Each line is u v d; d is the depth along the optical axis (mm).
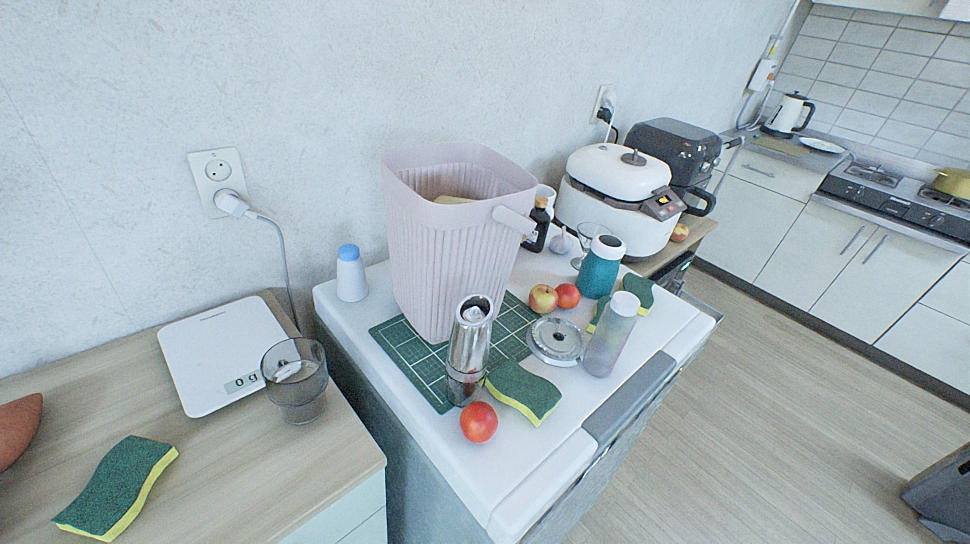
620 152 1198
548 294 800
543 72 1072
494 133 1067
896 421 1842
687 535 1347
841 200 2017
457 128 972
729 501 1455
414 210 553
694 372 1938
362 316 766
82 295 633
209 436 576
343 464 567
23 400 545
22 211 538
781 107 2319
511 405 642
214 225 712
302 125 724
